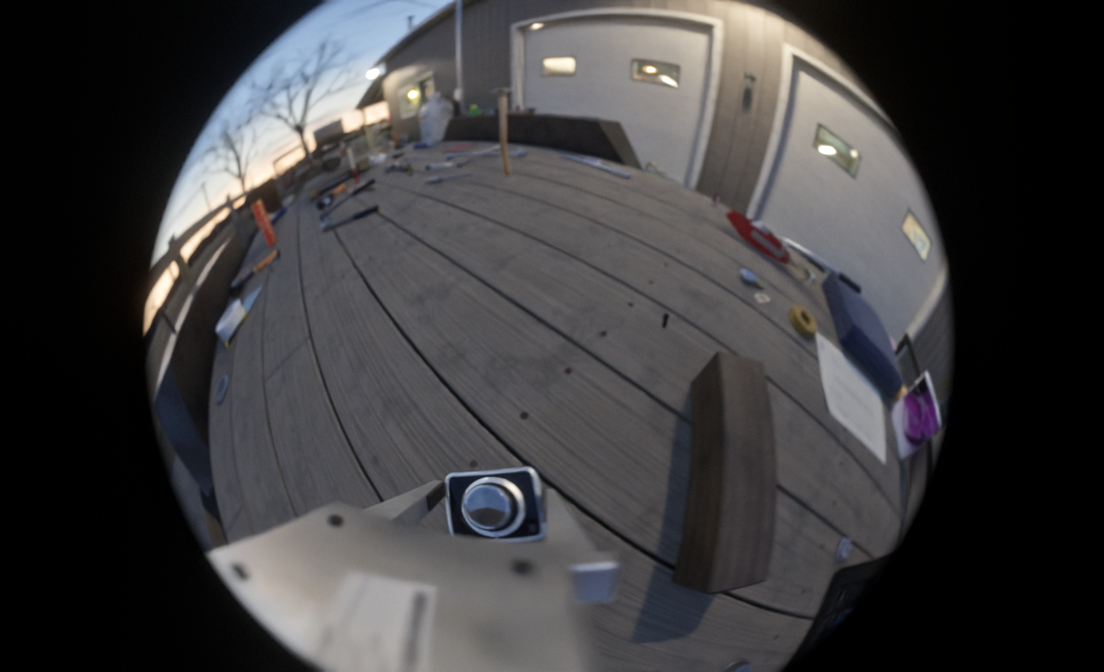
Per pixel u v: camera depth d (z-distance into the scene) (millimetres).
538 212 704
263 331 420
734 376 277
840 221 1332
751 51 721
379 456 289
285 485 225
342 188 1159
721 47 921
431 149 1608
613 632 157
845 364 385
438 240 615
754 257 645
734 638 101
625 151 1237
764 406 248
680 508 259
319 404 324
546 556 61
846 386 343
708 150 2063
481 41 2302
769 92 1003
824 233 1607
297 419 299
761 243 659
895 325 1011
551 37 1966
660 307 474
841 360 394
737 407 251
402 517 107
